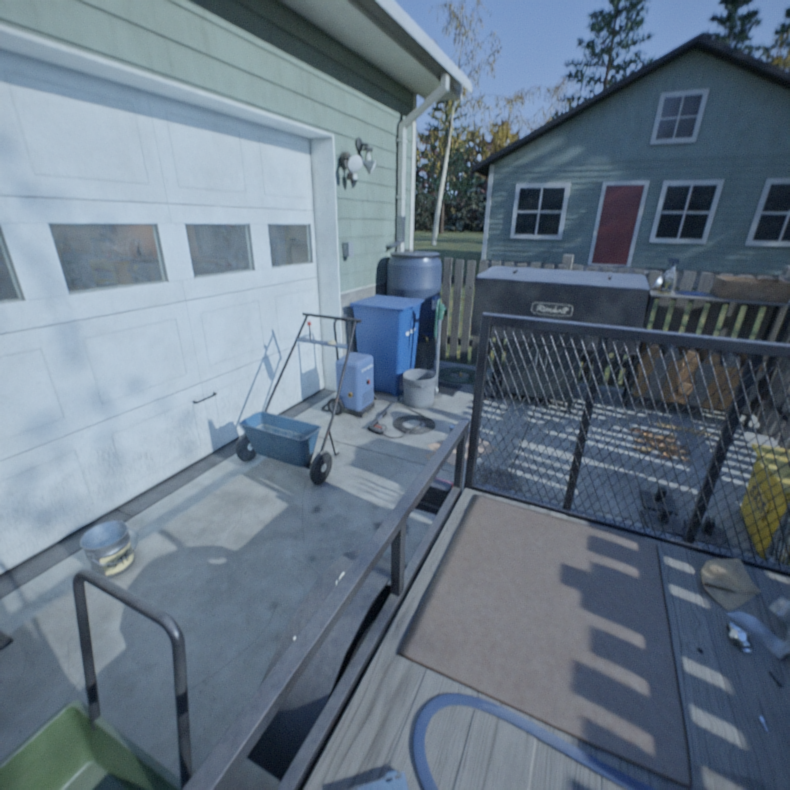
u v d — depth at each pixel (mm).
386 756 851
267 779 1211
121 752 909
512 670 1013
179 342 2484
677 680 998
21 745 886
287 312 3326
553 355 3441
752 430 3338
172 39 1940
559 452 2969
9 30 1421
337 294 3575
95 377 2085
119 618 1689
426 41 3134
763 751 870
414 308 3691
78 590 845
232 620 1688
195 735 1311
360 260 3834
